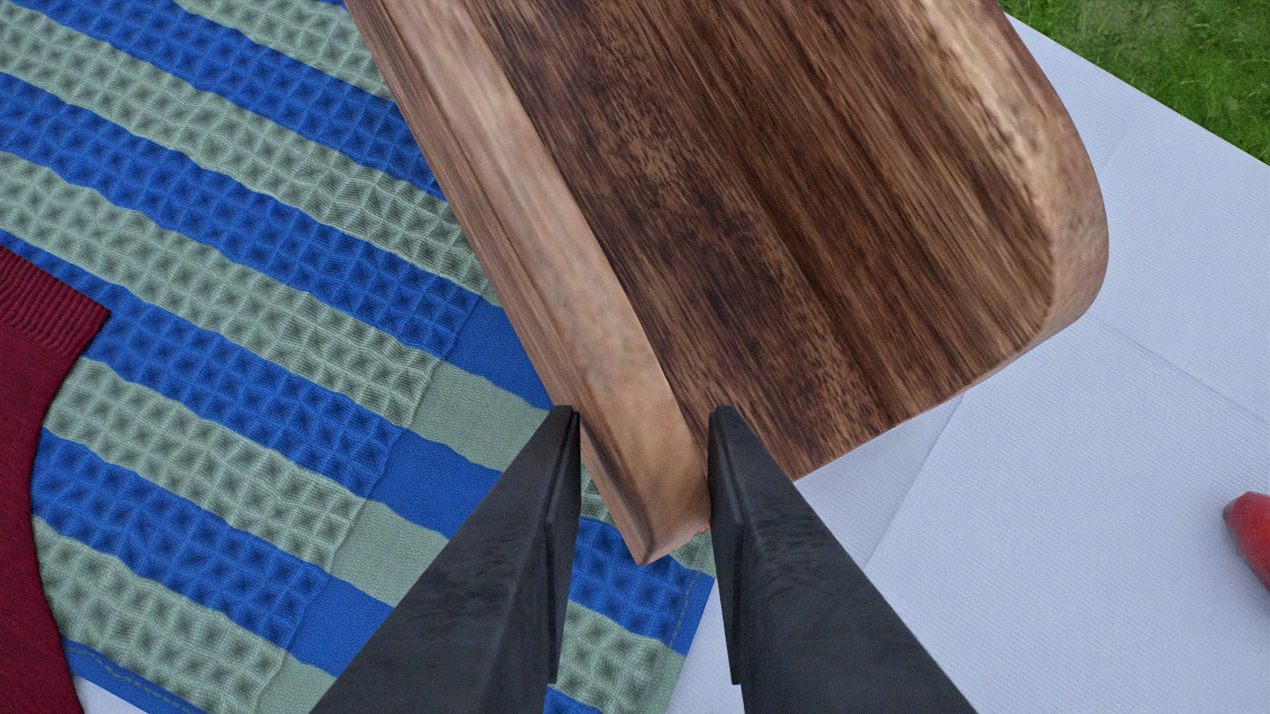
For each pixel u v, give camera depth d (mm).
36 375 267
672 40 278
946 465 272
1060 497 271
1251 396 280
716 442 159
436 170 236
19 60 295
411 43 153
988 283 181
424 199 286
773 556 112
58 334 270
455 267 281
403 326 276
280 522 260
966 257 184
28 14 299
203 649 251
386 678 87
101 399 268
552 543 126
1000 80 157
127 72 295
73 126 290
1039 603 263
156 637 252
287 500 262
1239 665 260
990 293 182
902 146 187
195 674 250
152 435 266
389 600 256
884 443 274
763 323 265
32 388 266
